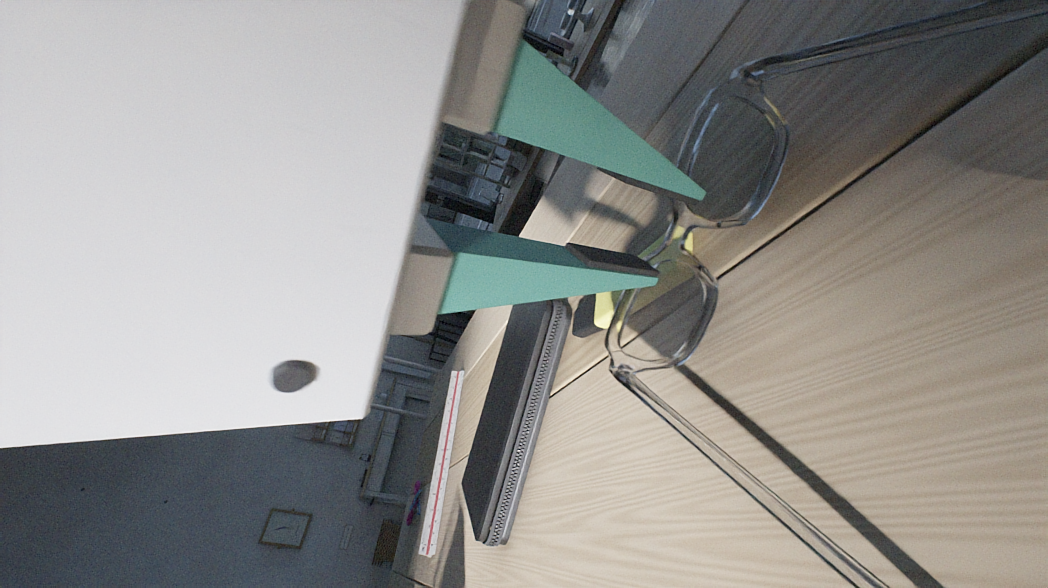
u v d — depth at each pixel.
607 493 0.246
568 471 0.300
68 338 0.054
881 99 0.152
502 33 0.074
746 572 0.150
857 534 0.121
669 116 0.306
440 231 0.106
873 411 0.126
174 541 3.504
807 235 0.165
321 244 0.062
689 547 0.178
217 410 0.069
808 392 0.147
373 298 0.070
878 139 0.149
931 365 0.116
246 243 0.057
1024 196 0.107
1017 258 0.105
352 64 0.052
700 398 0.196
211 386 0.066
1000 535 0.095
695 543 0.175
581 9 2.279
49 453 3.487
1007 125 0.114
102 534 3.376
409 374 4.786
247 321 0.063
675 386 0.215
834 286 0.149
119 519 3.450
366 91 0.054
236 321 0.062
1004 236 0.108
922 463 0.111
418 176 0.063
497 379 0.457
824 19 0.189
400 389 4.337
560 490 0.304
